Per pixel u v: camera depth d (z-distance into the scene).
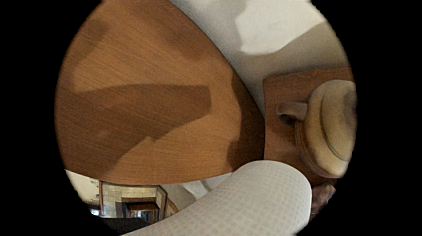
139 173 0.077
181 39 0.135
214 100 0.186
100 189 0.638
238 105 0.273
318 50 0.131
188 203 0.938
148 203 1.243
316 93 0.072
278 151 0.153
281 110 0.106
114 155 0.063
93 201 0.535
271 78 0.213
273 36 0.165
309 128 0.071
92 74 0.051
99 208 0.514
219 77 0.209
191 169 0.129
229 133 0.219
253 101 0.416
